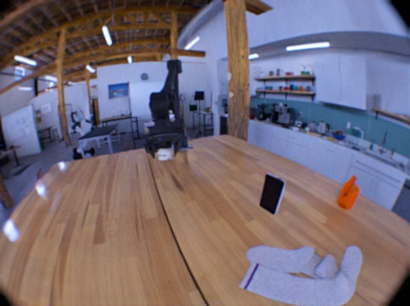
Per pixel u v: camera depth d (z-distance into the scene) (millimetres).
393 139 811
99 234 321
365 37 622
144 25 4402
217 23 4462
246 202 475
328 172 1616
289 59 2341
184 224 392
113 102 5060
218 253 297
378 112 1010
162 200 497
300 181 564
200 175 665
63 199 433
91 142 5055
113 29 3962
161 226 382
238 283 217
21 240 172
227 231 362
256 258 267
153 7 4172
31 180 2030
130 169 723
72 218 352
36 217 294
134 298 175
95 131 3330
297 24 1396
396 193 569
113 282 199
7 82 2354
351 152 1237
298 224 346
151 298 183
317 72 1670
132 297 177
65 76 8840
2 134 2509
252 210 434
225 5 1836
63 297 110
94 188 539
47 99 5426
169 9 4467
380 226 194
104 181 599
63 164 762
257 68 3088
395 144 781
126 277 219
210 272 249
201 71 6117
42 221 291
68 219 343
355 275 120
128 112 5450
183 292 203
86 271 202
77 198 457
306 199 445
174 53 5317
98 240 300
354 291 86
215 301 183
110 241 307
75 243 267
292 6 1282
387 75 662
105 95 4827
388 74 637
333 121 1848
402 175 501
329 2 718
